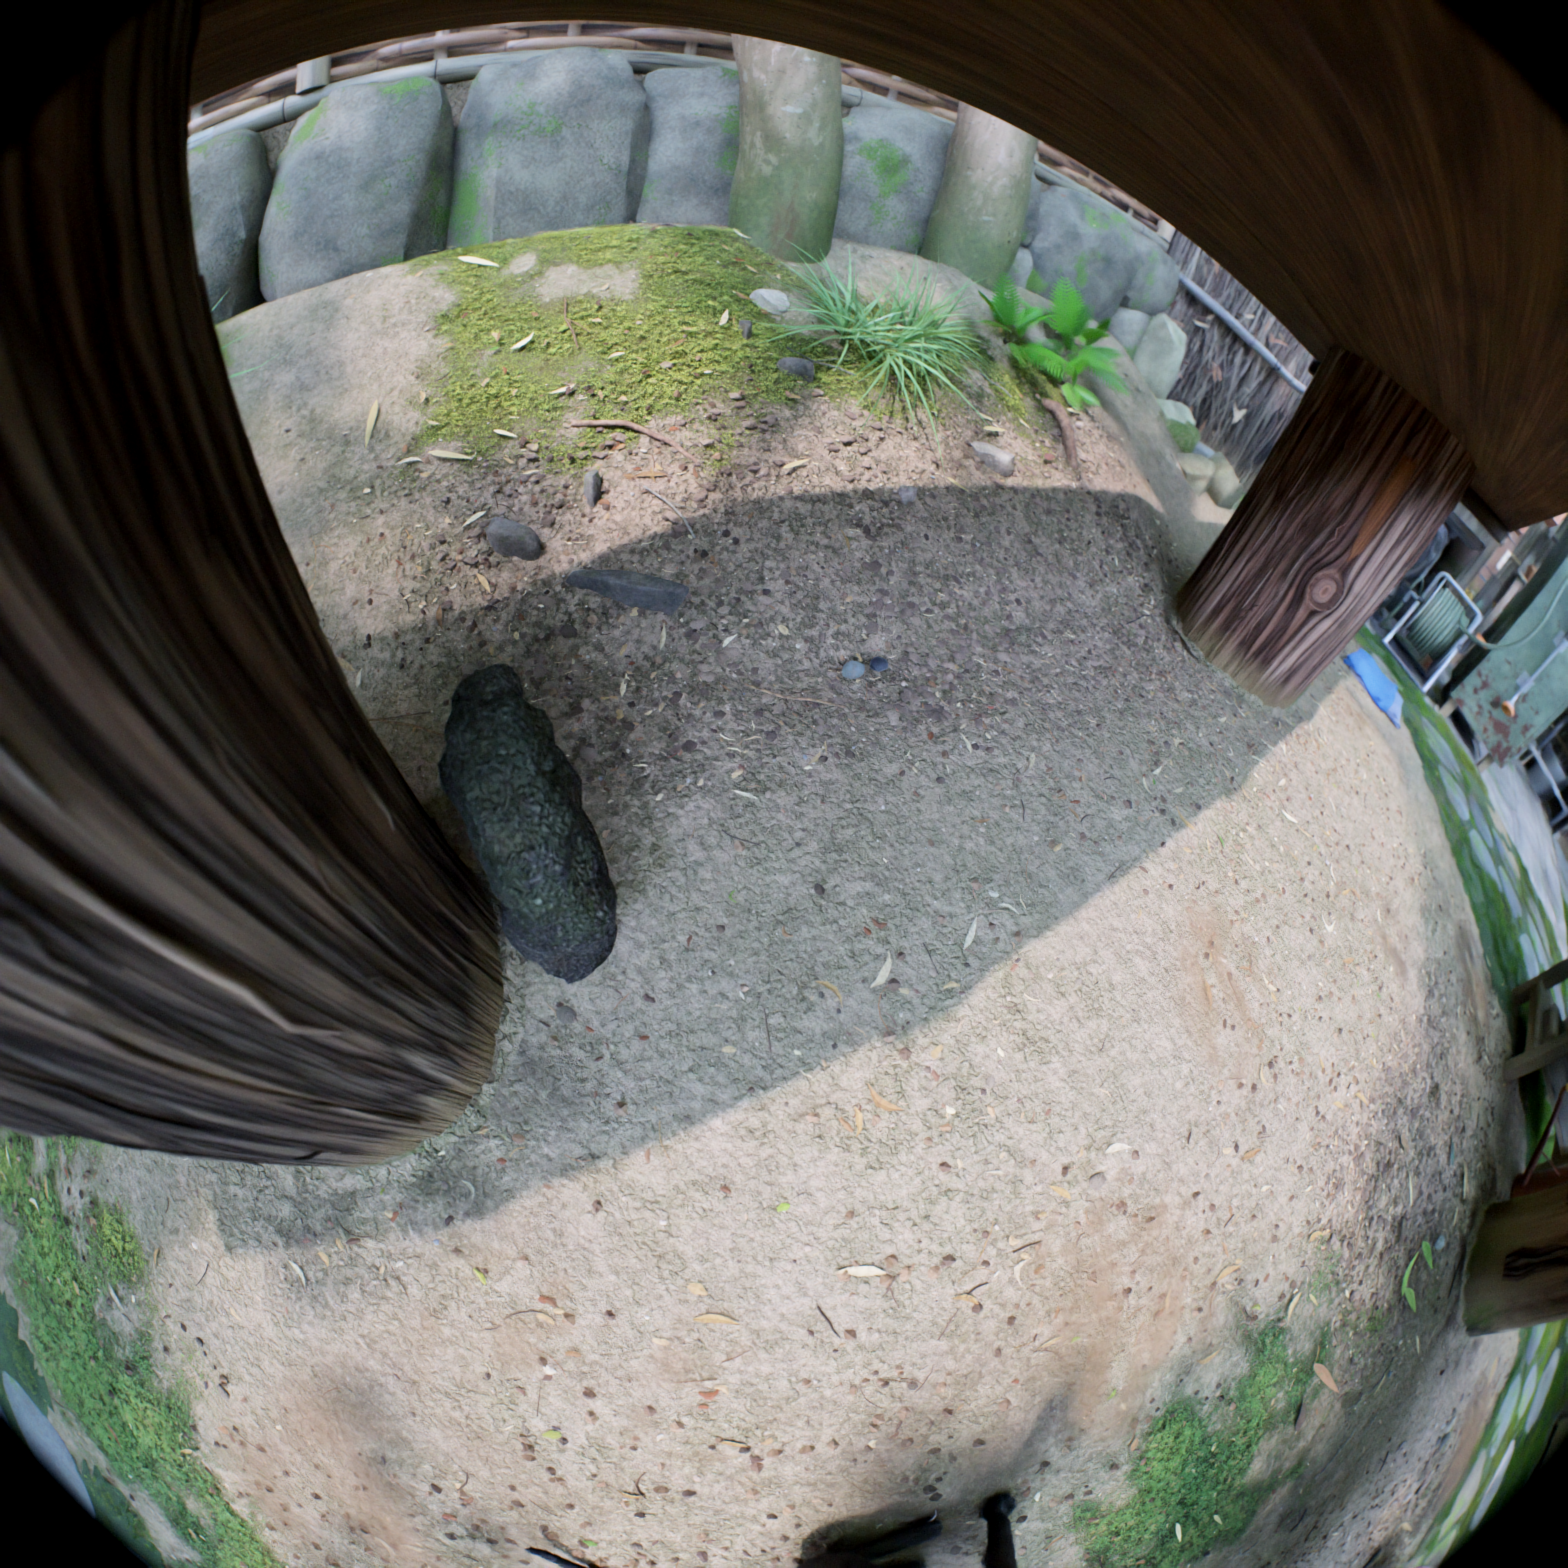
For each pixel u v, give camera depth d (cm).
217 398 10.4
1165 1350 29.2
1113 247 104.7
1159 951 55.0
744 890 52.0
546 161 53.6
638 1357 27.8
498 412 62.4
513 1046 39.9
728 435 68.8
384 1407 18.6
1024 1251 36.2
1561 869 111.1
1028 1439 24.5
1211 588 86.3
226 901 12.7
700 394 67.5
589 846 37.0
